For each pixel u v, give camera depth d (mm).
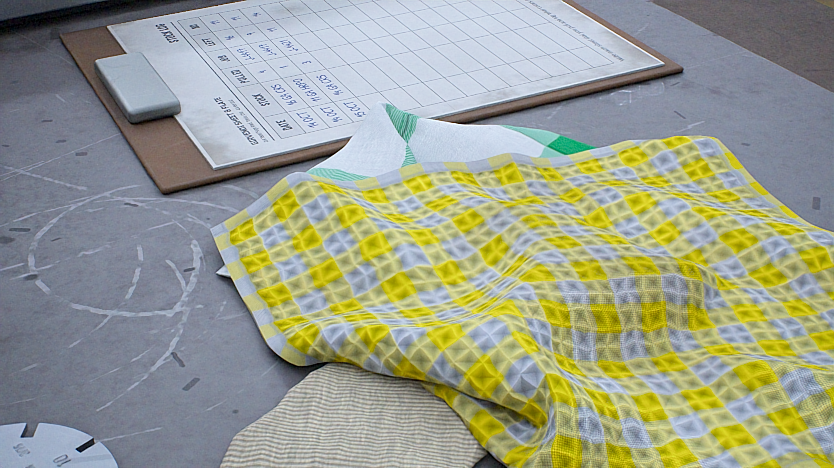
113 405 503
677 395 491
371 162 628
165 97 711
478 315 496
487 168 636
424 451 469
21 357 530
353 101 722
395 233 563
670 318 524
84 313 557
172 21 828
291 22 824
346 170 625
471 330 479
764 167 660
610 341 507
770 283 561
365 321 513
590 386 474
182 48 790
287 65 766
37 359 529
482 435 470
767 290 557
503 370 464
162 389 511
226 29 815
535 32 803
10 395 509
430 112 708
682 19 833
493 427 471
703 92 738
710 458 461
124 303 563
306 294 554
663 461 460
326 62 769
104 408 501
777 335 527
